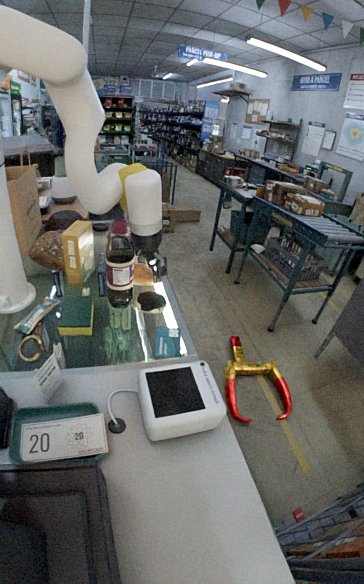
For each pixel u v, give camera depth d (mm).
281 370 1588
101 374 456
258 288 2355
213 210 4082
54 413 373
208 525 265
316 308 2190
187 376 391
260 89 4490
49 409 371
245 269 2617
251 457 1112
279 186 1778
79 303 561
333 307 2230
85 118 392
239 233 2252
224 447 363
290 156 4087
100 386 435
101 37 3697
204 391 371
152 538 247
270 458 1106
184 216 3449
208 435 379
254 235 2379
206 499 295
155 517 271
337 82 2709
